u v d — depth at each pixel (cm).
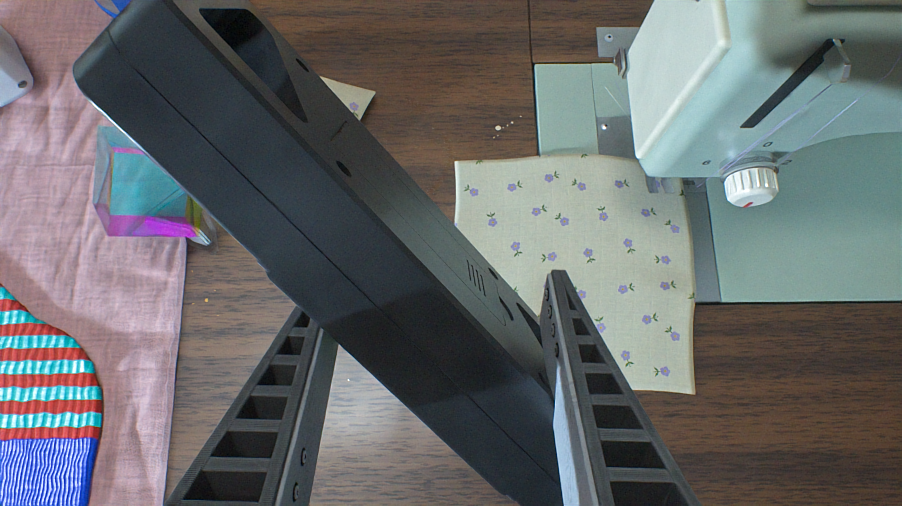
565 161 42.7
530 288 40.1
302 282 13.4
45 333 38.6
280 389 12.8
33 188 41.7
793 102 25.3
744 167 29.8
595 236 41.2
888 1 20.3
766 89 24.3
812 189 42.7
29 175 42.0
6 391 37.6
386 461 37.3
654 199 42.1
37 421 37.2
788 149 29.7
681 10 26.5
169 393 38.1
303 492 12.7
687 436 38.0
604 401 12.8
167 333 39.2
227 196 12.6
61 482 36.2
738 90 24.4
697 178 42.7
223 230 41.3
